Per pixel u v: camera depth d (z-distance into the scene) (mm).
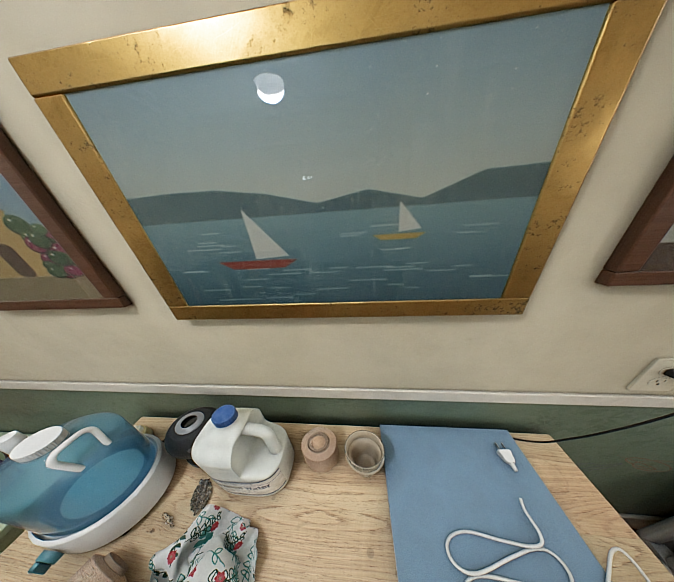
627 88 208
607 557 323
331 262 317
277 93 219
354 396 509
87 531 348
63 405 685
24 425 803
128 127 246
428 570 325
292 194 271
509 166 236
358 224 284
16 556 380
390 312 355
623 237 277
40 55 217
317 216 283
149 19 210
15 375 608
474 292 325
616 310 338
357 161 246
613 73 191
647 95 210
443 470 444
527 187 245
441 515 380
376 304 348
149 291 398
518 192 249
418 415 545
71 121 245
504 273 304
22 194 298
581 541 341
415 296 337
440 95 210
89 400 651
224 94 223
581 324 358
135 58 212
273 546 370
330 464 462
